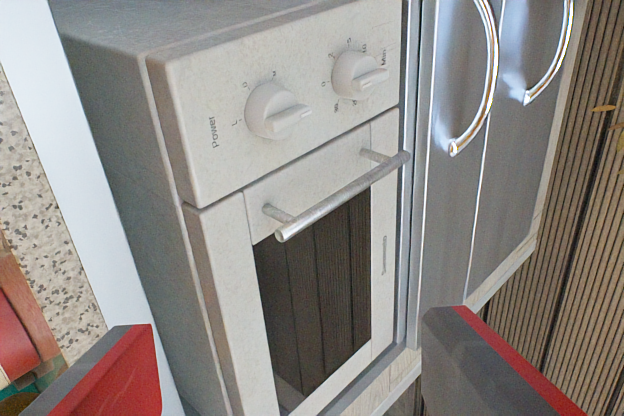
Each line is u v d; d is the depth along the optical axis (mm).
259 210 427
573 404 61
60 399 70
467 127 614
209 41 356
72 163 301
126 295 362
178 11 446
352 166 501
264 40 369
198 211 387
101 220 328
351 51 432
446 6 493
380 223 577
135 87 362
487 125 656
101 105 422
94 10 480
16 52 261
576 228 1007
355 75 422
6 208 256
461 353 80
